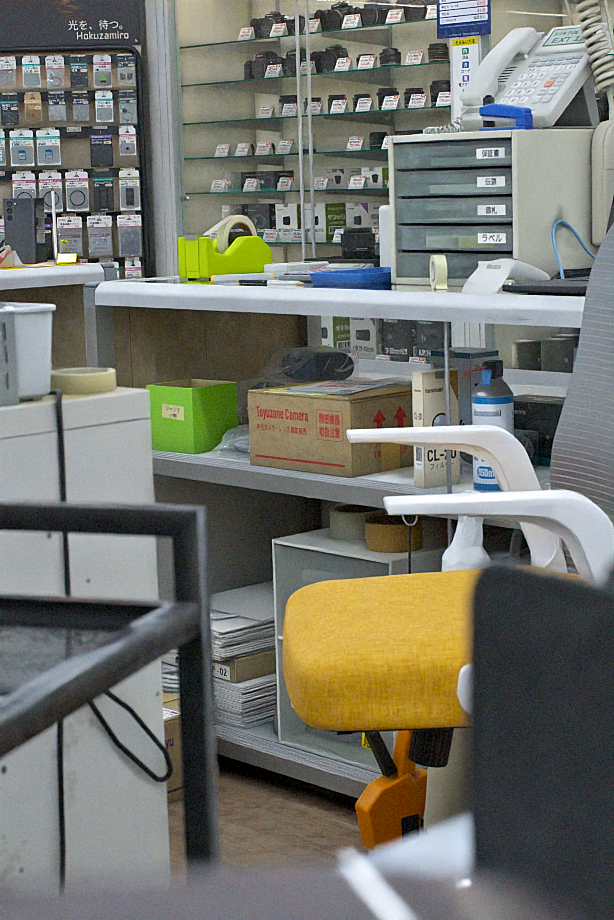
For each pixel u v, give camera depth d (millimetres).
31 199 4377
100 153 6267
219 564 3803
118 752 1654
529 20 5463
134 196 6305
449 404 2886
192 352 3701
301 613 2341
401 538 3118
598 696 361
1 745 823
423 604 2288
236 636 3434
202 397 3416
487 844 393
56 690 874
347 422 3081
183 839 3097
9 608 1081
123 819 1665
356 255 3610
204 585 1049
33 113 6210
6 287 4126
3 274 4126
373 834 2912
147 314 3612
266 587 3746
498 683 384
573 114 3164
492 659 385
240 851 3034
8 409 1540
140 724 1652
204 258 3495
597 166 3062
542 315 2699
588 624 361
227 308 3214
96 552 1617
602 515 1988
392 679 2086
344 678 2084
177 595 1048
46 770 1600
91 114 6361
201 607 1046
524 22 5448
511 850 387
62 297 4484
